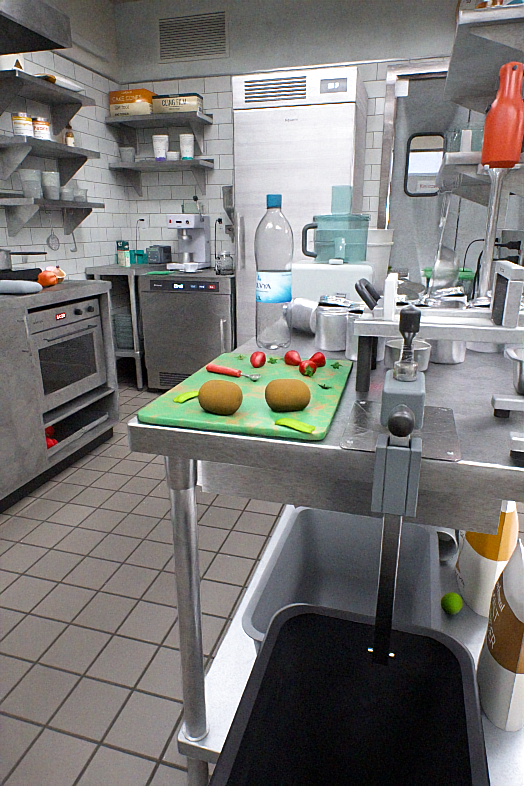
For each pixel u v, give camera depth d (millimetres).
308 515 1408
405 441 594
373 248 1672
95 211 3658
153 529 2070
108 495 2330
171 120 3591
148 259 3920
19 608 1640
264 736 677
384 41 3269
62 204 2929
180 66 3660
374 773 807
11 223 2886
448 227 3538
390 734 780
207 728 977
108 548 1946
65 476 2507
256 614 1044
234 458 708
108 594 1702
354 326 843
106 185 3759
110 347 2796
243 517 2152
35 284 2160
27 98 2951
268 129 2965
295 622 770
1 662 1437
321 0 3300
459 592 1346
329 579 1391
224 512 2190
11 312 2064
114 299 3986
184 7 3539
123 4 3645
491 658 975
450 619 1253
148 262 3928
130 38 3700
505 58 1515
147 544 1970
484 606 1257
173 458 778
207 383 746
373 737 791
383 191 3521
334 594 1335
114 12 3678
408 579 1356
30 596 1694
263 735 671
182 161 3574
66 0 3195
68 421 2844
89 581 1765
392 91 3331
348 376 952
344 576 1403
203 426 718
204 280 3343
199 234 3834
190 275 3422
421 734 763
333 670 781
